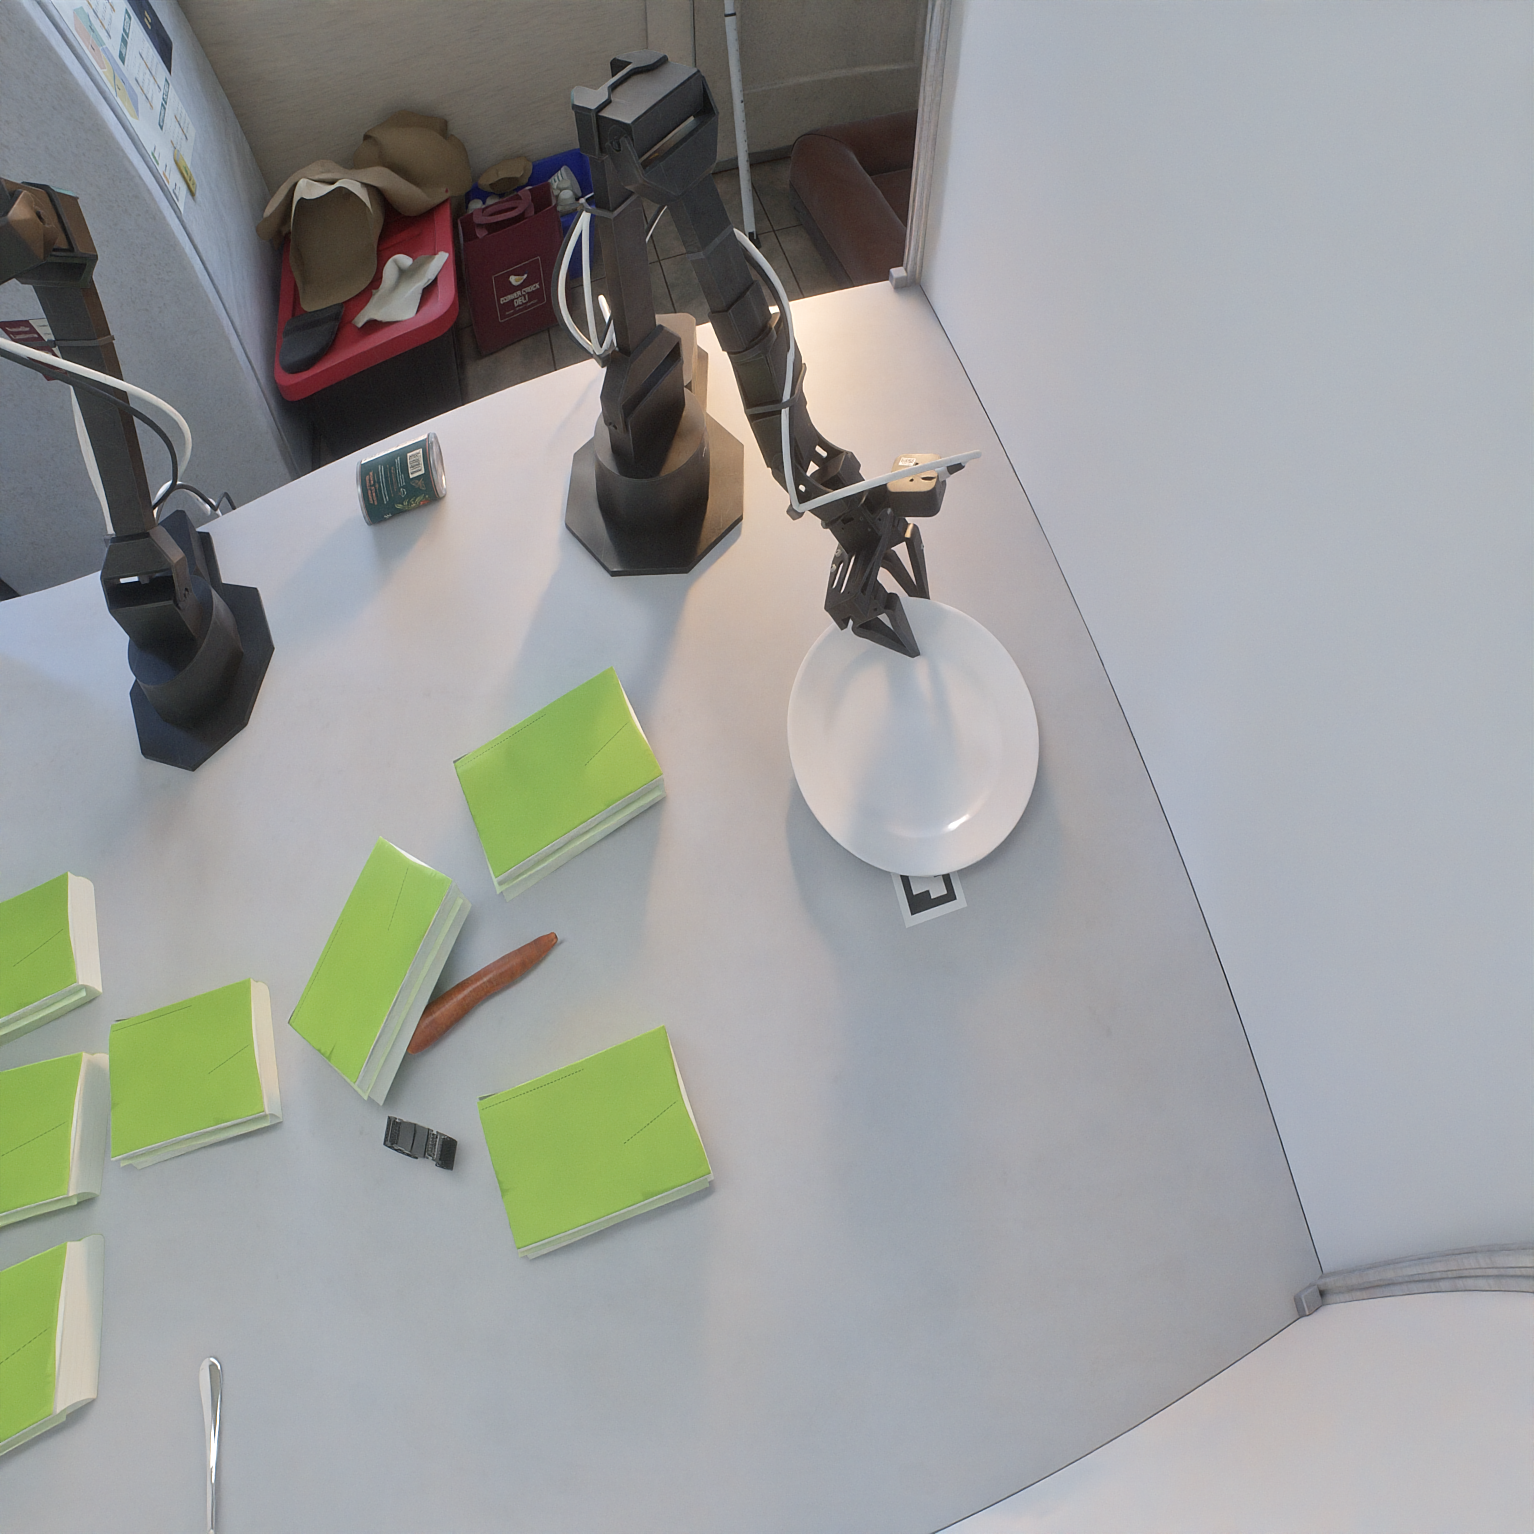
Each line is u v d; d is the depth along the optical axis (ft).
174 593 2.779
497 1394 2.351
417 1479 2.237
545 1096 2.555
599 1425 2.340
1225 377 2.201
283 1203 2.502
